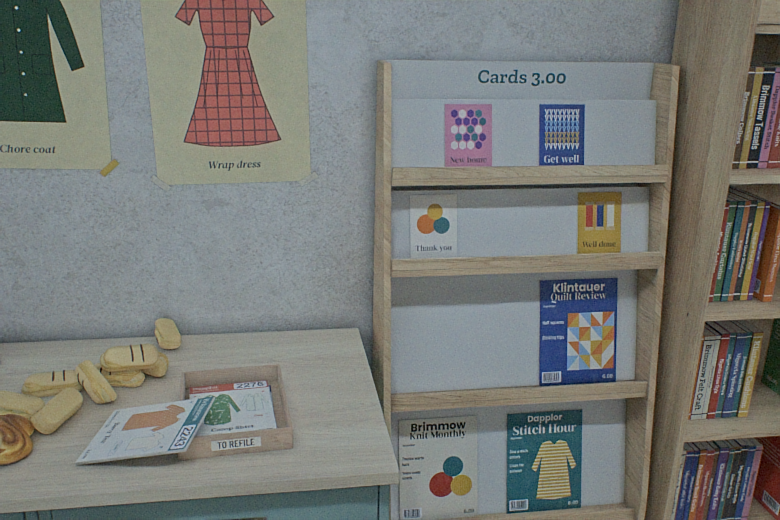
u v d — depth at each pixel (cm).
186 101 172.1
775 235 178.8
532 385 193.7
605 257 180.6
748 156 172.7
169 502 133.2
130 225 179.7
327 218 186.5
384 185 170.2
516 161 179.0
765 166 174.2
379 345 184.6
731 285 183.1
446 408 184.8
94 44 165.3
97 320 186.1
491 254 182.9
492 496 200.3
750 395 194.7
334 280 192.1
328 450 141.5
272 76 173.2
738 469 202.5
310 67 174.0
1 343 182.2
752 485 205.3
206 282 187.2
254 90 173.6
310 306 193.5
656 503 198.3
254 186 181.1
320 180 183.1
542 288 190.7
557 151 179.9
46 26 162.7
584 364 194.6
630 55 184.5
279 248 187.1
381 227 175.3
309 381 167.2
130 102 170.6
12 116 167.6
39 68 165.2
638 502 198.1
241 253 186.1
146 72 169.0
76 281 182.1
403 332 187.0
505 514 200.7
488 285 189.0
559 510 202.8
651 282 187.8
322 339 188.2
